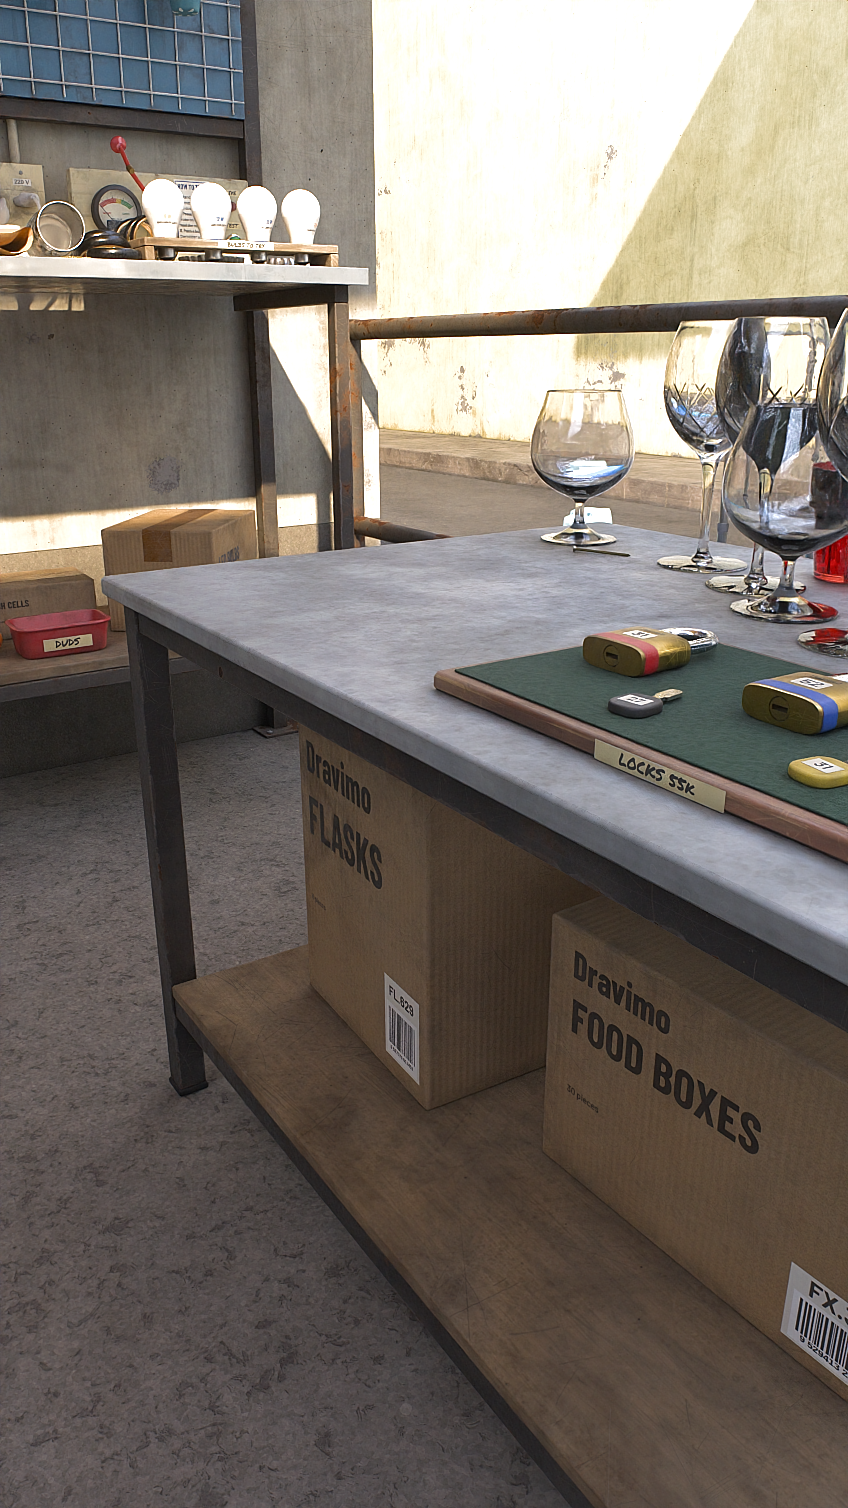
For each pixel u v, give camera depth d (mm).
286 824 1874
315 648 760
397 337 2013
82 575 1863
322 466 2262
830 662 721
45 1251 975
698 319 1414
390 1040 980
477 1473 777
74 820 1893
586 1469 633
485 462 6987
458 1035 933
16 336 1873
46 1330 894
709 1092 717
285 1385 846
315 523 2291
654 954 760
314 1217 1016
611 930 792
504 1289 760
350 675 696
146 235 1860
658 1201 783
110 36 1773
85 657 1684
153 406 2037
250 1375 855
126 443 2029
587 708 584
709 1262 751
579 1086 833
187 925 1126
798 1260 681
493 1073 969
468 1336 723
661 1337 721
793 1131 663
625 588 950
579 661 673
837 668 707
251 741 2277
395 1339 887
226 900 1613
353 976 1029
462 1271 776
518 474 6734
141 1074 1221
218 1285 940
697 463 6668
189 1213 1021
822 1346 678
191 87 1865
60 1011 1339
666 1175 770
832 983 409
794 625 819
